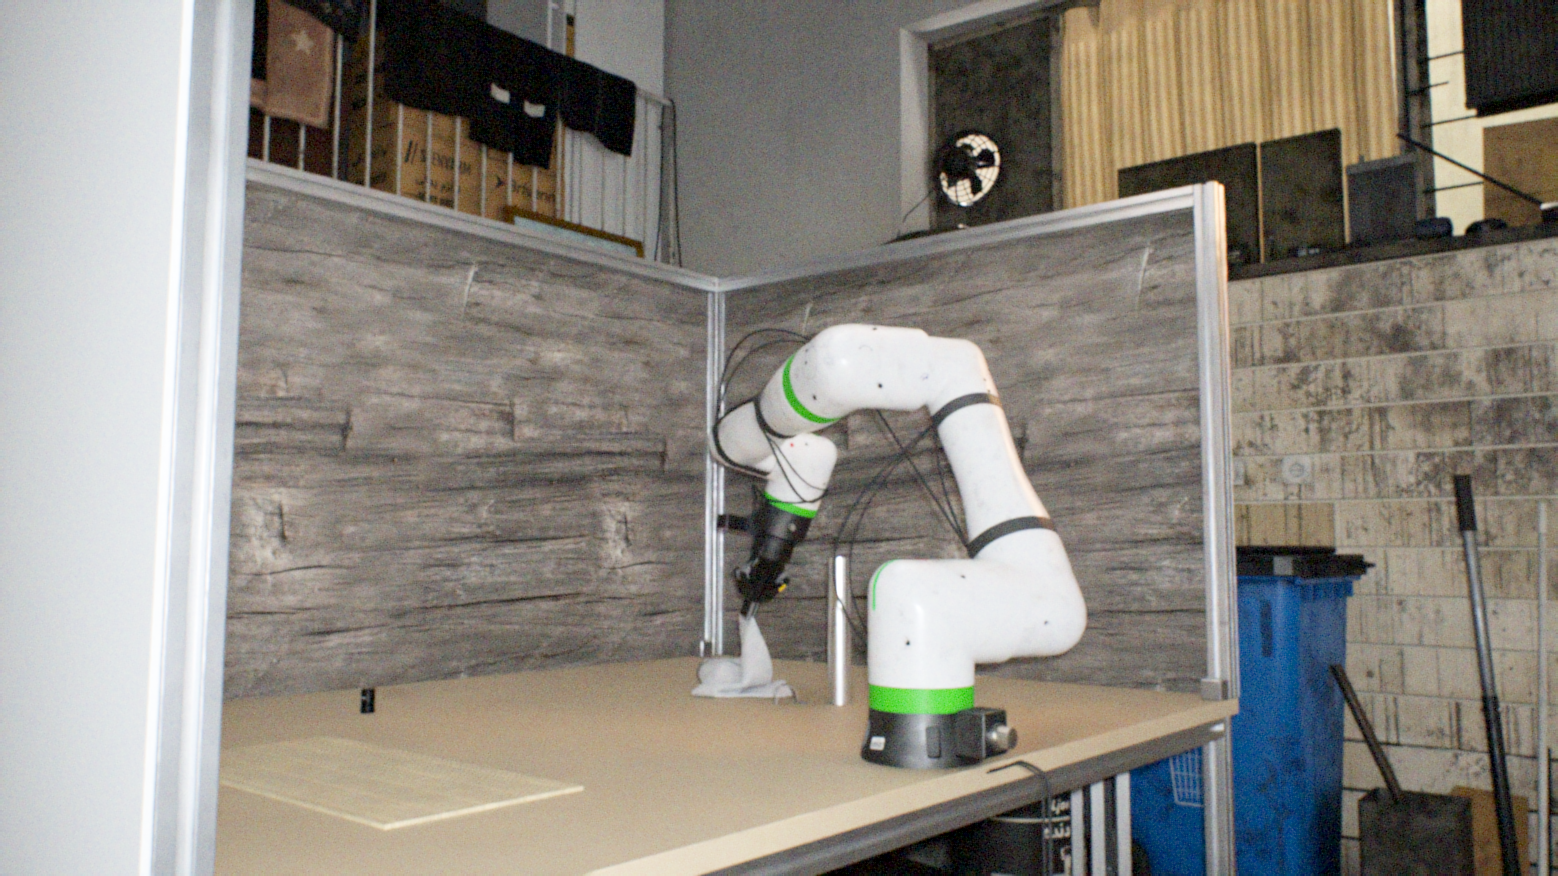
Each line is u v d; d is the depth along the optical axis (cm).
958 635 149.4
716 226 537.6
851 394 173.4
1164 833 328.6
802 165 507.9
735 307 303.7
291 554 216.8
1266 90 404.0
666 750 158.3
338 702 205.2
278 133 406.5
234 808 122.7
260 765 144.4
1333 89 390.3
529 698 211.5
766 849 115.9
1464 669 336.4
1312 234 380.1
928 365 175.8
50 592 84.6
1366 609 353.7
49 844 81.5
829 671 205.9
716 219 537.9
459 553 244.3
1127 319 235.6
